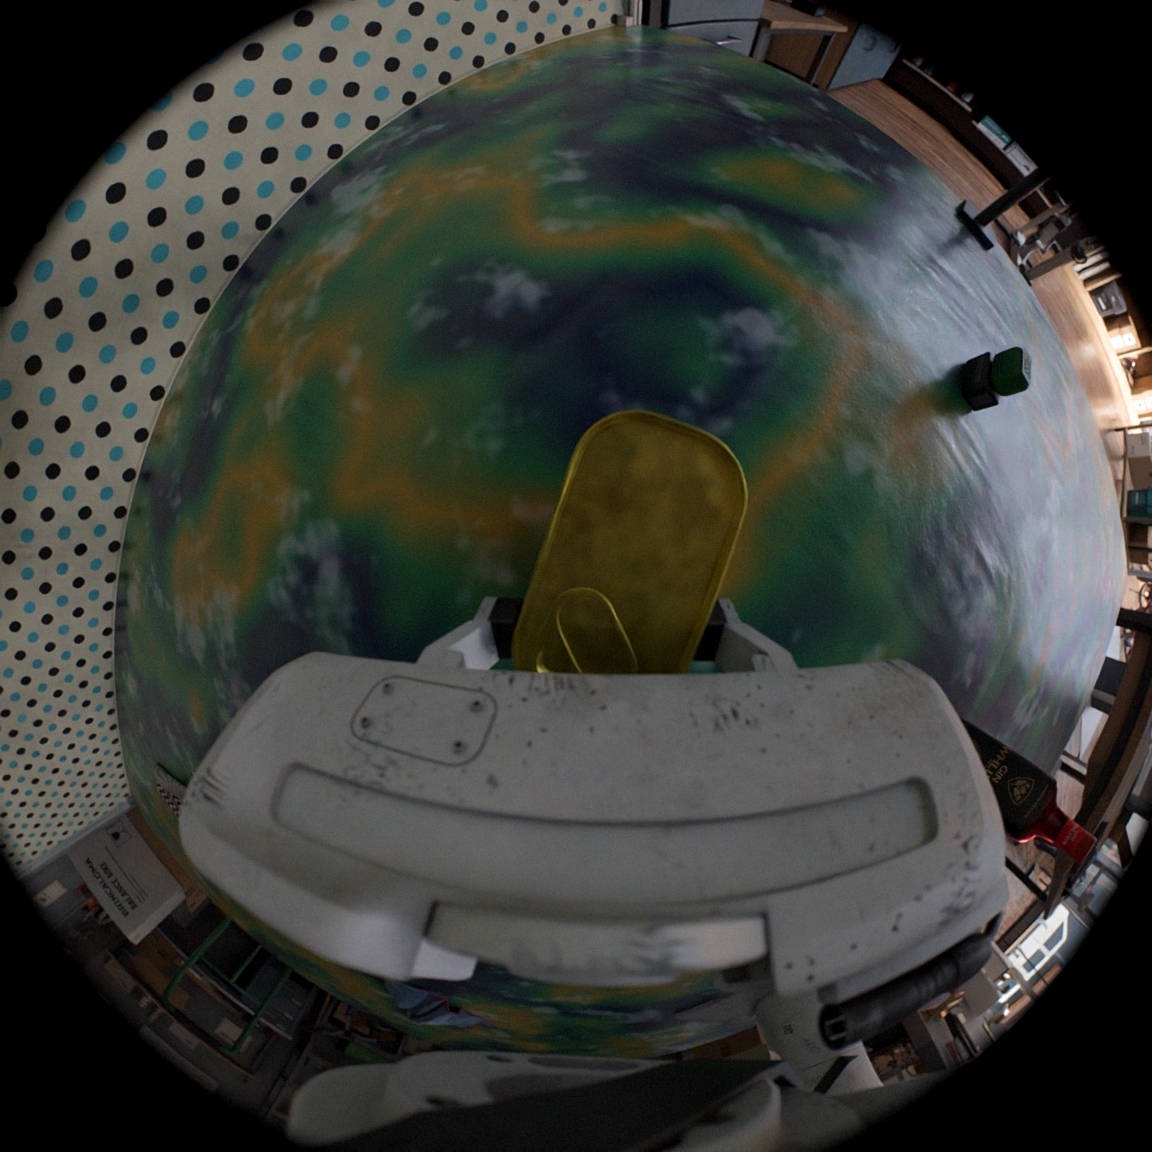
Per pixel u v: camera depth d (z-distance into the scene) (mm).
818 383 170
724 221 158
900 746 54
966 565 171
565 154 156
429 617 204
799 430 175
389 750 66
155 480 217
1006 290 117
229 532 212
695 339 173
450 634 113
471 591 200
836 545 181
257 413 199
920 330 152
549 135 153
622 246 168
